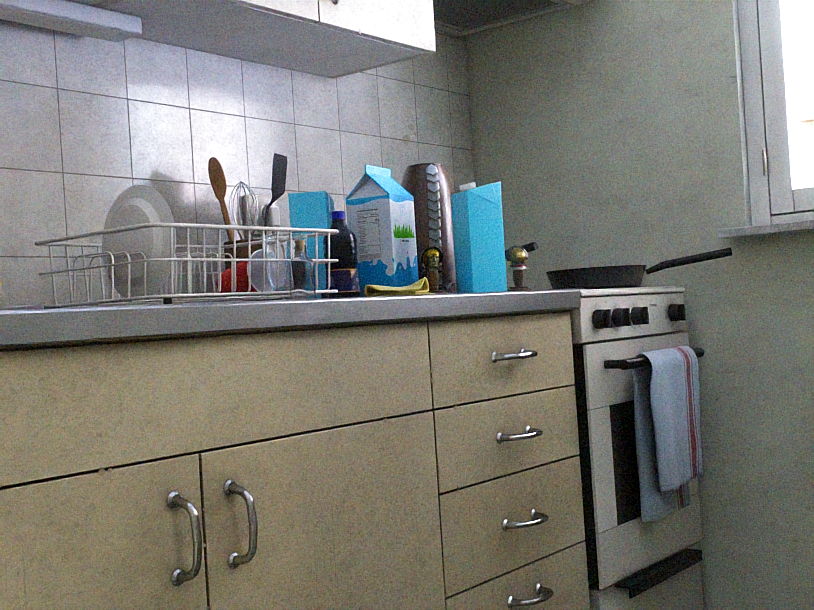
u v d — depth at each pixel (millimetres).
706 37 2514
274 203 2283
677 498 2341
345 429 1588
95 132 1962
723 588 2527
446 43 2857
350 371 1604
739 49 2494
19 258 1826
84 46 1955
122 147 2007
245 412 1433
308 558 1511
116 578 1258
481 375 1876
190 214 2127
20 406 1174
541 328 2045
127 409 1284
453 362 1813
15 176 1830
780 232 2330
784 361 2423
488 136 2897
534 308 1986
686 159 2552
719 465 2524
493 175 2890
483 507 1857
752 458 2475
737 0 2499
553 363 2072
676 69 2562
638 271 2423
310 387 1534
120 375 1279
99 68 1978
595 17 2690
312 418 1534
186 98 2137
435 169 2118
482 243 1995
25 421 1178
